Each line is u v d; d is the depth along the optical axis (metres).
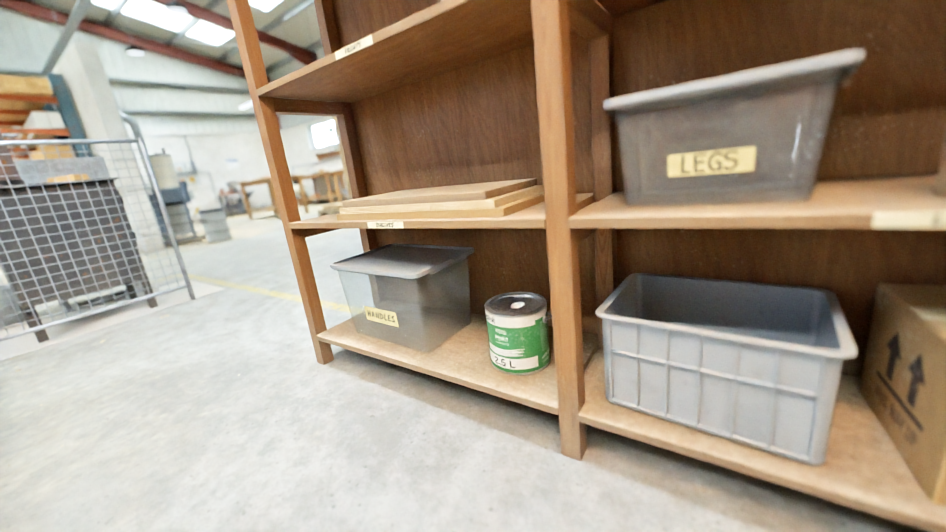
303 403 1.095
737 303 0.774
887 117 0.619
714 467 0.713
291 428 0.990
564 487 0.712
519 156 1.023
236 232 6.116
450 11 0.660
